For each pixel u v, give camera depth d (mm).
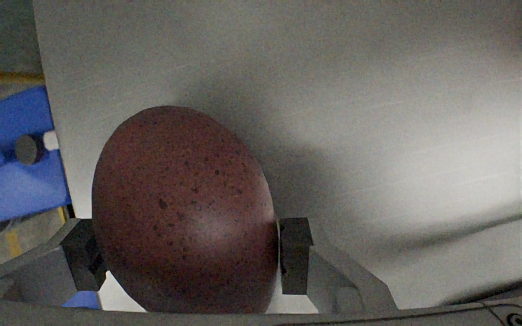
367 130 126
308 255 90
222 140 88
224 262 79
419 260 131
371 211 130
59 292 91
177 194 75
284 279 94
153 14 125
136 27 126
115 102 131
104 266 104
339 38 122
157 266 75
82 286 97
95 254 96
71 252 91
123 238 75
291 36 123
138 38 127
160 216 74
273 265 96
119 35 127
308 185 130
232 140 91
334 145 127
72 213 965
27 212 613
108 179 79
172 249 74
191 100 129
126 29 127
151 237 74
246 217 83
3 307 56
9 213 614
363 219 130
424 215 128
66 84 131
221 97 128
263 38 124
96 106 132
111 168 79
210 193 78
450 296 132
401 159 126
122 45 128
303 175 130
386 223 130
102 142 133
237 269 82
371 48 122
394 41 121
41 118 583
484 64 119
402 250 131
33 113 582
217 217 78
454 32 118
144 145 79
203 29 125
